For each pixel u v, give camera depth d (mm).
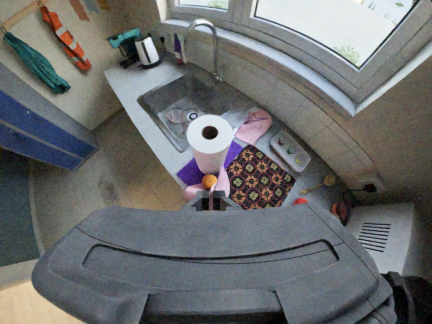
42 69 560
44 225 1009
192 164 486
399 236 155
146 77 728
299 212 76
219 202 120
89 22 654
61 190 1240
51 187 1241
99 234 54
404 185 212
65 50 639
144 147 1520
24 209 896
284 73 403
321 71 346
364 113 255
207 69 724
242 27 439
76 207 1173
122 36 638
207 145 261
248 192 445
